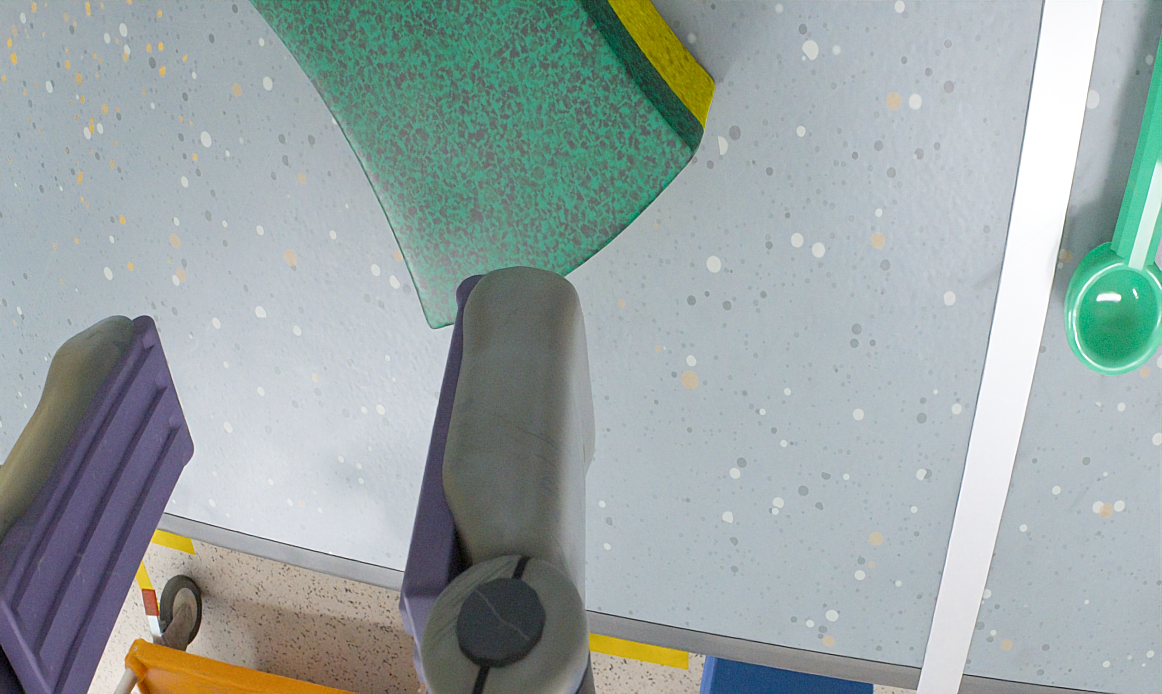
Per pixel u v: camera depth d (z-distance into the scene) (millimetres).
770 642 264
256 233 227
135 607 1993
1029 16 167
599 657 1704
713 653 270
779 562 248
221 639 1961
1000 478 220
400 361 239
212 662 1700
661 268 211
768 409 224
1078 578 231
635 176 170
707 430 231
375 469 261
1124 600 232
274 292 236
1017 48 170
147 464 92
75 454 79
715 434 231
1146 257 173
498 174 175
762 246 203
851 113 184
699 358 221
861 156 188
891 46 176
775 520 241
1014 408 209
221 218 227
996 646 248
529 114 168
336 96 173
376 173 180
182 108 212
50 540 73
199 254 234
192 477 281
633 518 250
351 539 278
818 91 183
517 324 85
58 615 73
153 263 239
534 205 177
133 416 88
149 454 91
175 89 210
